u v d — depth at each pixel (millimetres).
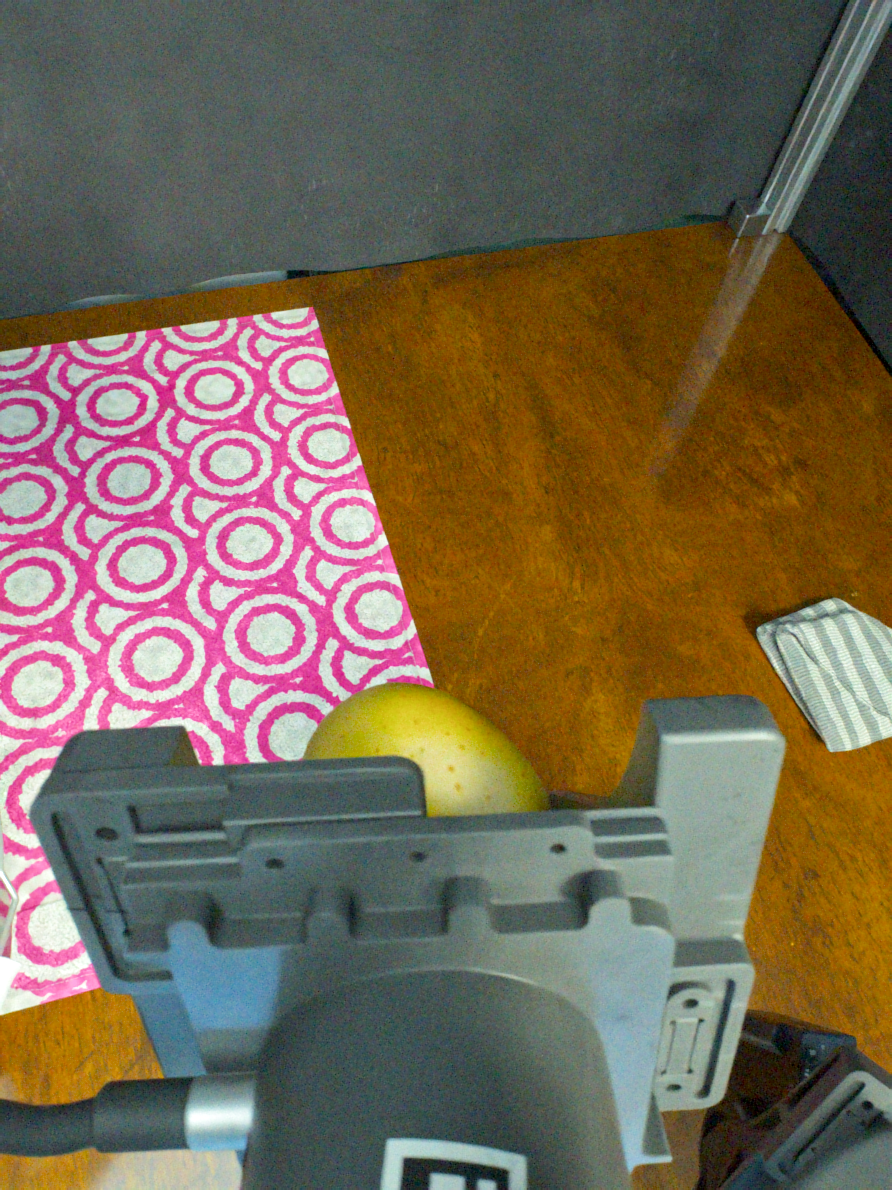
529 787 230
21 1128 136
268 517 683
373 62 673
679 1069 175
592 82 746
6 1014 502
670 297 855
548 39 707
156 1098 136
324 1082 117
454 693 626
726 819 145
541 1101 114
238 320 785
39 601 630
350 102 695
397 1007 122
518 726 618
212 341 770
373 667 627
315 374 760
